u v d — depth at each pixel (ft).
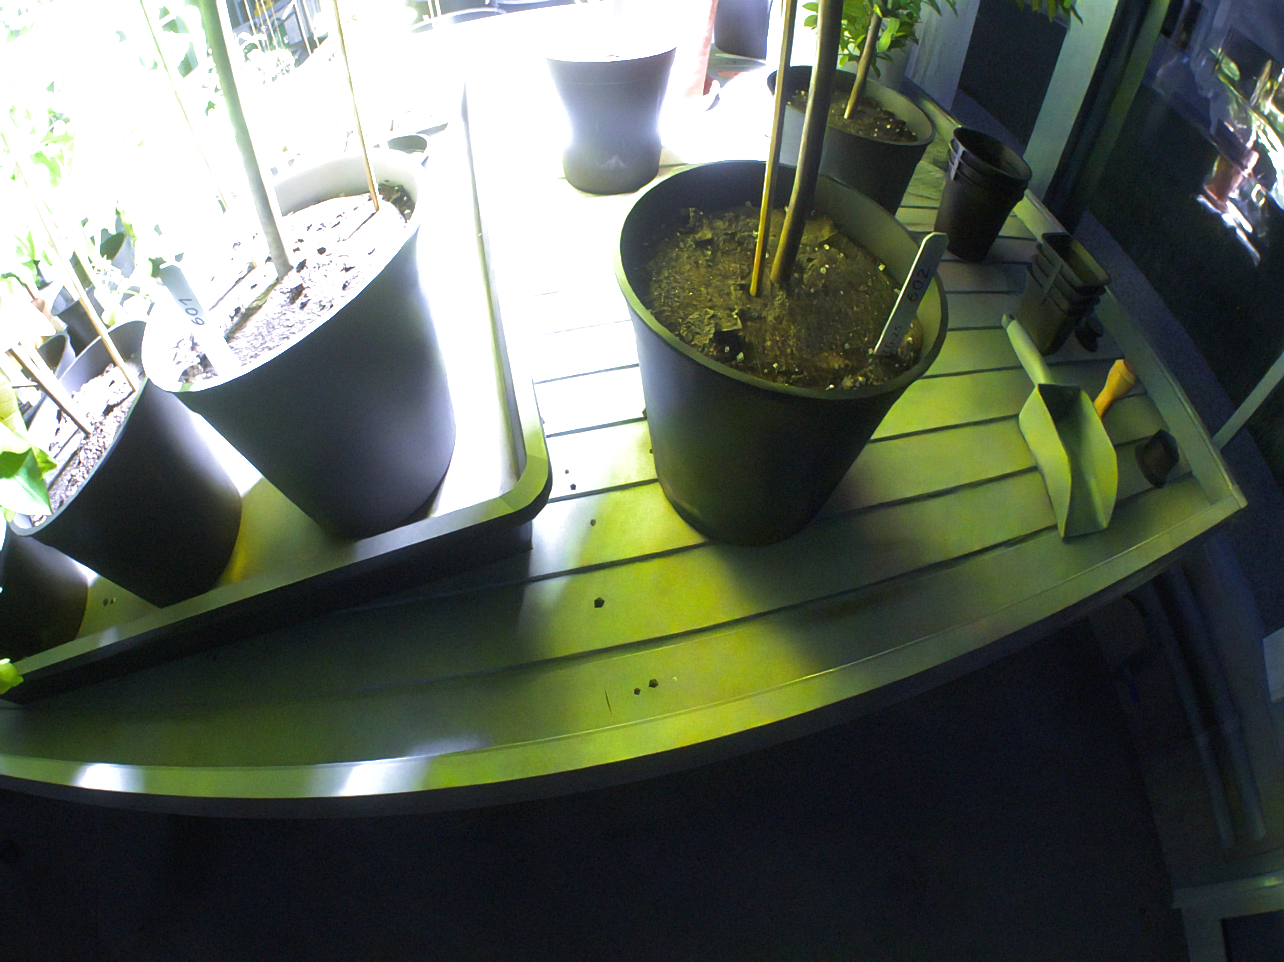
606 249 2.135
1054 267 1.612
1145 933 2.406
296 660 1.289
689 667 1.306
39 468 0.594
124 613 1.305
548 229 2.223
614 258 1.036
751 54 3.462
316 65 6.127
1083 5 2.258
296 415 0.977
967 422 1.693
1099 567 1.242
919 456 1.616
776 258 1.075
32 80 0.603
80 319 1.562
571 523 1.503
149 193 1.097
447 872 3.069
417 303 1.137
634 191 2.378
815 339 1.035
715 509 1.329
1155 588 2.885
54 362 1.419
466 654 1.318
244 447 1.024
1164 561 1.394
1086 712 3.422
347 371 0.998
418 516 1.500
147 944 2.416
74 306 1.493
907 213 2.364
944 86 3.933
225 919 2.681
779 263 1.068
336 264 1.065
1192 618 2.478
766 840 3.195
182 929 2.560
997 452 1.629
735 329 0.993
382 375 1.097
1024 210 2.426
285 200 1.237
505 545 1.360
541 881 3.074
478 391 1.730
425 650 1.320
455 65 2.654
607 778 1.254
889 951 2.757
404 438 1.284
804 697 1.118
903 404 1.723
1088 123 2.912
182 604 1.009
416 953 2.779
